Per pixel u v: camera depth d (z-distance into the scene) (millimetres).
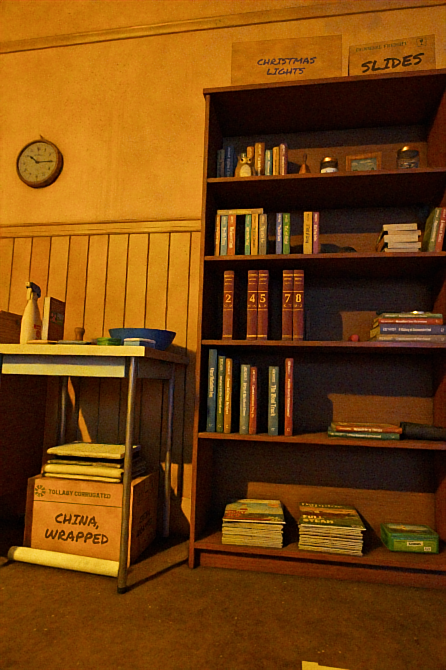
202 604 1235
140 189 2014
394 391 1700
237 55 1666
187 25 2055
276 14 1981
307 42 1634
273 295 1823
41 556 1444
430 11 1876
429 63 1545
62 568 1423
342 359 1747
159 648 1023
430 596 1317
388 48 1587
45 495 1544
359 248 1784
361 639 1083
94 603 1221
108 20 2147
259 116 1781
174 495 1819
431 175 1508
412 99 1643
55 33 2191
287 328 1536
